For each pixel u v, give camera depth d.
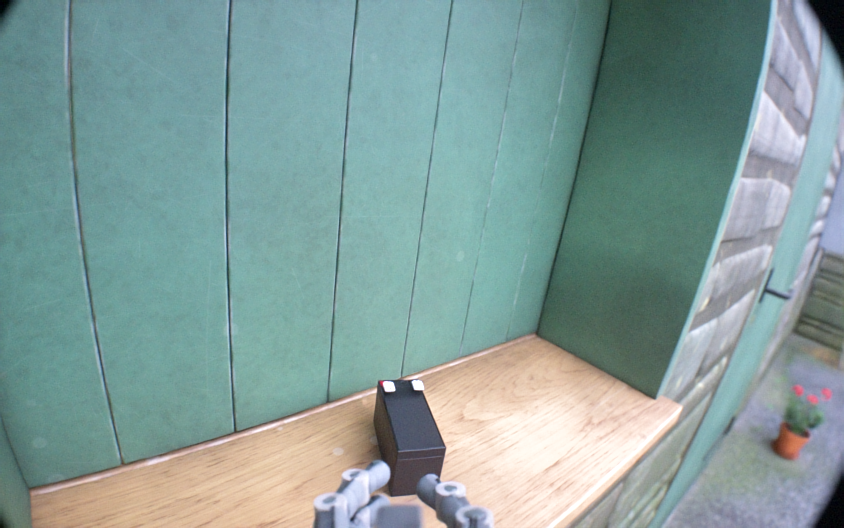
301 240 0.361
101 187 0.256
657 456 0.729
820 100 0.770
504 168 0.491
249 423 0.392
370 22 0.330
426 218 0.442
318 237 0.370
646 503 0.874
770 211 0.666
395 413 0.372
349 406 0.452
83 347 0.280
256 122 0.305
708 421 1.070
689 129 0.460
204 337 0.336
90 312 0.277
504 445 0.423
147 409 0.325
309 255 0.371
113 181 0.260
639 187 0.517
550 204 0.575
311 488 0.344
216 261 0.322
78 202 0.252
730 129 0.425
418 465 0.339
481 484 0.370
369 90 0.352
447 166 0.435
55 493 0.287
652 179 0.503
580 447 0.430
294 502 0.328
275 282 0.359
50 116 0.225
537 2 0.433
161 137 0.269
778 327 1.773
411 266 0.452
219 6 0.261
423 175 0.419
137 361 0.308
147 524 0.284
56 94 0.223
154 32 0.244
